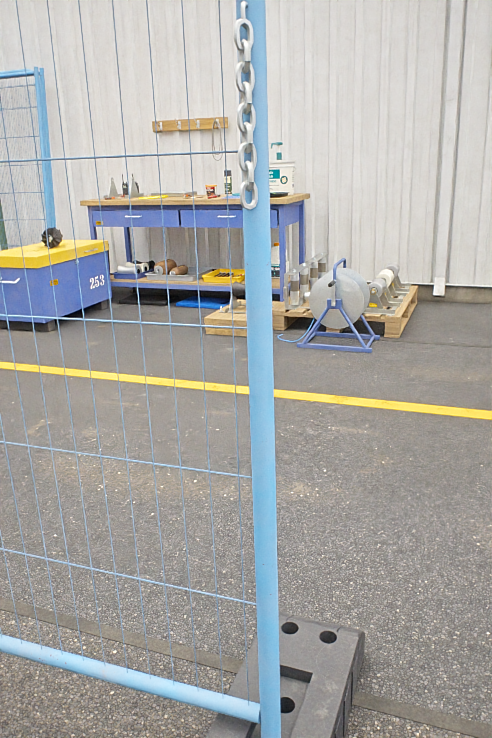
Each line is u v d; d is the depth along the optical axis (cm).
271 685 110.5
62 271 461.8
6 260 441.3
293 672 131.0
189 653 153.2
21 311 451.9
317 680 127.2
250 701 117.7
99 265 505.7
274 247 505.7
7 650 132.8
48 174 573.3
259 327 89.4
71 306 475.6
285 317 439.0
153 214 496.2
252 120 79.5
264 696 111.7
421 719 132.9
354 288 379.3
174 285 511.1
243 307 460.3
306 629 141.1
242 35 77.7
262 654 108.7
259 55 78.3
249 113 80.3
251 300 88.5
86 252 486.4
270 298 89.1
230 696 118.3
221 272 531.7
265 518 99.5
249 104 77.9
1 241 623.3
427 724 131.8
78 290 482.2
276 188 485.5
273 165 479.8
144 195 559.1
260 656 109.3
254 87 79.3
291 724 120.9
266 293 88.2
